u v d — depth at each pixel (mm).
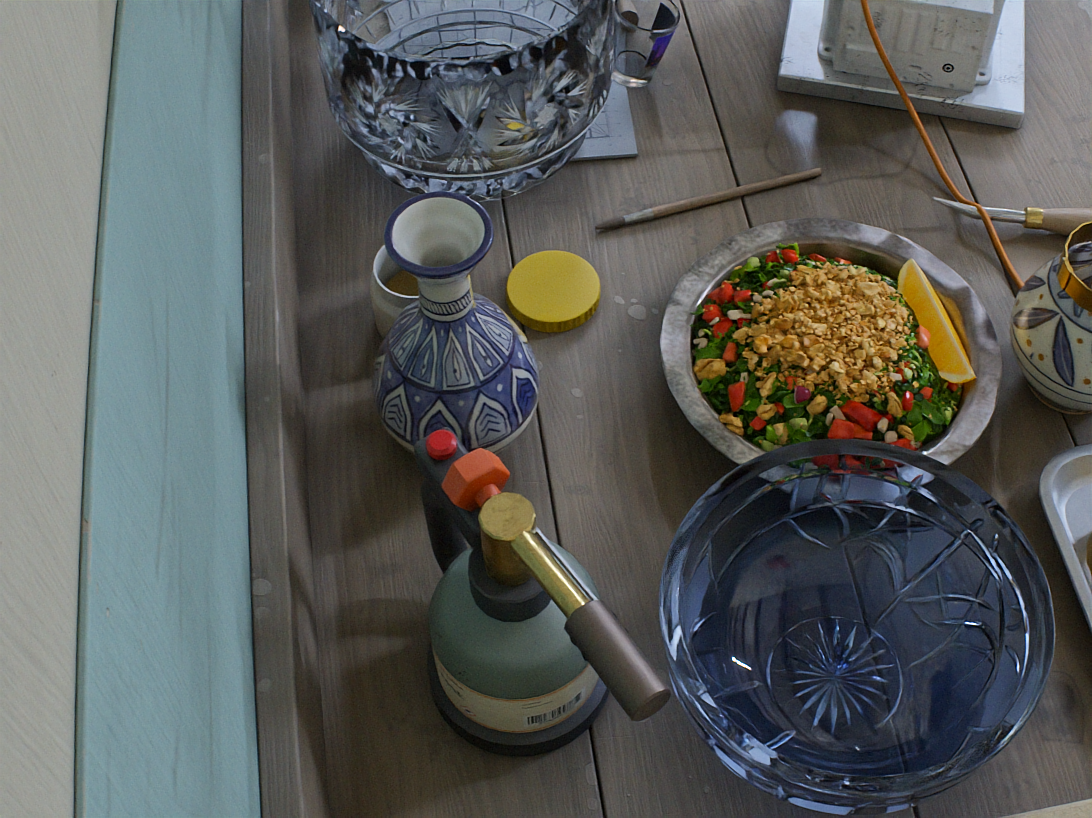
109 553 446
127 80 560
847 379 839
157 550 518
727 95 1059
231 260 802
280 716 682
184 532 573
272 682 692
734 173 1016
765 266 908
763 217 990
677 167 1018
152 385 546
